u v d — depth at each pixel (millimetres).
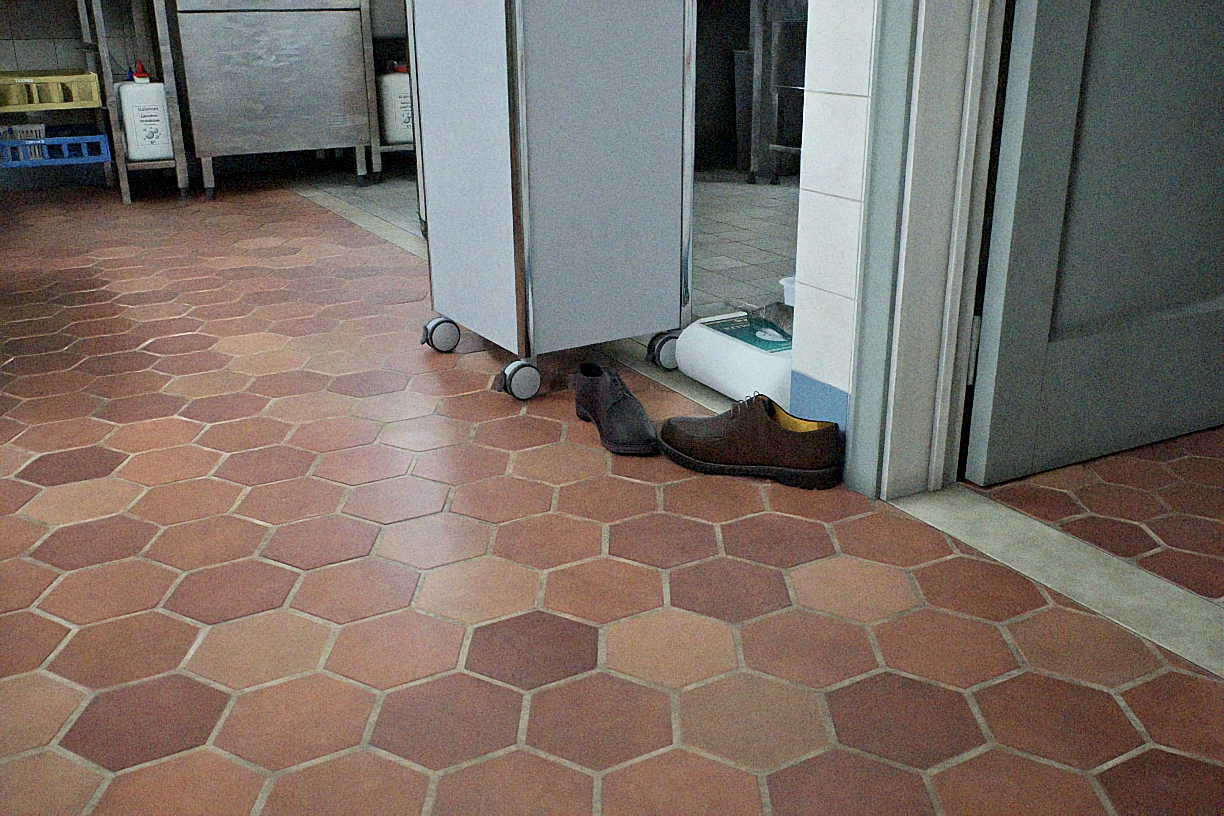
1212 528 1647
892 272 1626
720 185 4691
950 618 1414
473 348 2526
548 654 1344
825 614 1428
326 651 1356
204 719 1228
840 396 1785
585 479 1836
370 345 2555
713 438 1840
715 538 1629
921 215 1605
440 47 2200
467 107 2147
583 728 1207
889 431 1707
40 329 2702
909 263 1621
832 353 1783
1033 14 1541
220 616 1433
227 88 4330
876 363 1685
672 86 2158
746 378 2089
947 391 1724
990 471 1773
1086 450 1869
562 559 1572
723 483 1813
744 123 4884
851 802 1093
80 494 1792
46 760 1164
